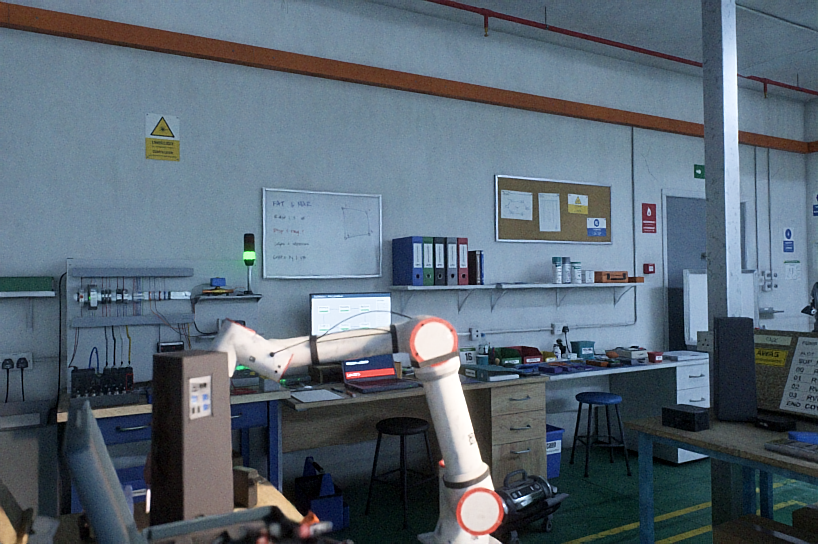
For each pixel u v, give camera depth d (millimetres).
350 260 3931
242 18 3643
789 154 6309
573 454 4354
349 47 3971
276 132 3728
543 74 4751
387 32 4106
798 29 4576
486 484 1479
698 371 4369
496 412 3516
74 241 3200
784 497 3646
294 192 3762
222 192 3567
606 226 5023
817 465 1675
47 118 3153
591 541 3064
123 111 3324
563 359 4483
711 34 2641
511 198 4560
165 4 3438
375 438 3824
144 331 3132
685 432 2055
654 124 5233
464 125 4388
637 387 4556
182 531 1155
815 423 2159
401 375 3659
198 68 3517
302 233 3781
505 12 4225
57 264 3161
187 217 3472
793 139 6349
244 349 1442
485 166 4469
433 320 1452
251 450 3618
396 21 4141
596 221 4970
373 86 4048
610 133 5085
